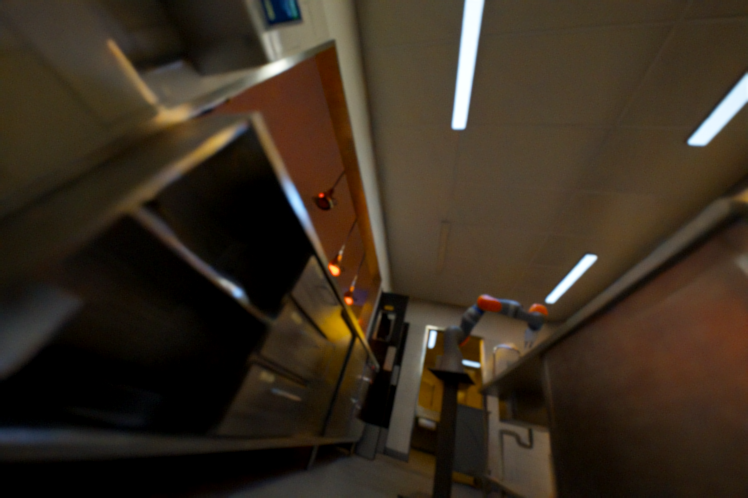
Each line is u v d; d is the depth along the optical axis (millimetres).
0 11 349
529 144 2003
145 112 570
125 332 735
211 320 834
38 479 467
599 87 1573
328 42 1323
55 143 434
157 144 539
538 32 1450
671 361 512
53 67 415
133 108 545
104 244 601
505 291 3787
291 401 950
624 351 650
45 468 508
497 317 4257
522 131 1939
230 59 625
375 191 2644
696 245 491
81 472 548
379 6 1563
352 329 1679
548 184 2229
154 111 588
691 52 1313
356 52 1701
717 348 426
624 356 647
